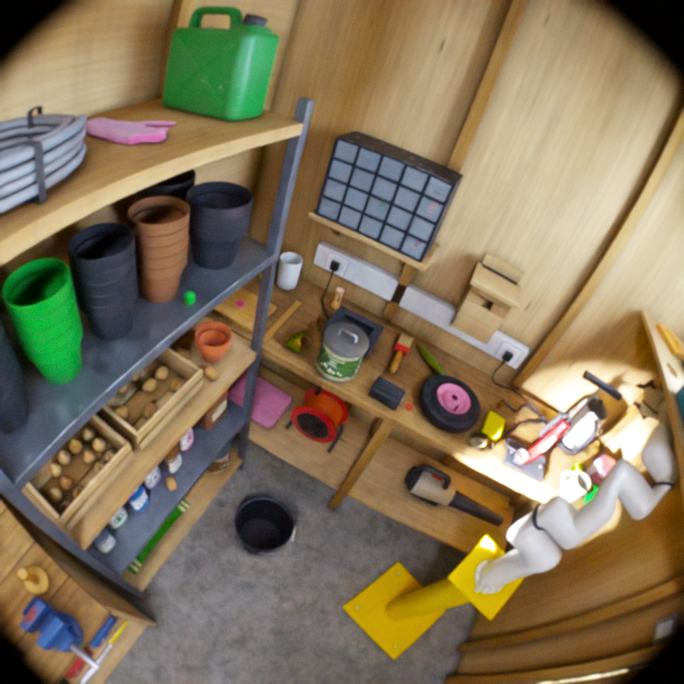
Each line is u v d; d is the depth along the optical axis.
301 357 1.403
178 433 1.055
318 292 1.680
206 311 0.875
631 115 0.799
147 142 0.555
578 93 0.852
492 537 1.785
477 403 1.396
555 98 0.902
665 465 0.695
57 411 0.583
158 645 1.229
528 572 0.865
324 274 1.720
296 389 2.164
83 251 0.627
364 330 1.530
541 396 1.580
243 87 0.652
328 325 1.461
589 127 0.903
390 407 1.336
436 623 1.599
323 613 1.550
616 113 0.824
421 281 1.535
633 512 0.703
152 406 1.050
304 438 1.963
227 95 0.658
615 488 0.721
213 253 0.906
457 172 1.169
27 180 0.332
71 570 0.822
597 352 1.338
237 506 1.835
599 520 0.728
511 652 1.160
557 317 1.348
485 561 1.083
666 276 1.029
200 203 0.907
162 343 0.763
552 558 0.818
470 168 1.186
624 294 1.158
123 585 1.088
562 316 1.310
